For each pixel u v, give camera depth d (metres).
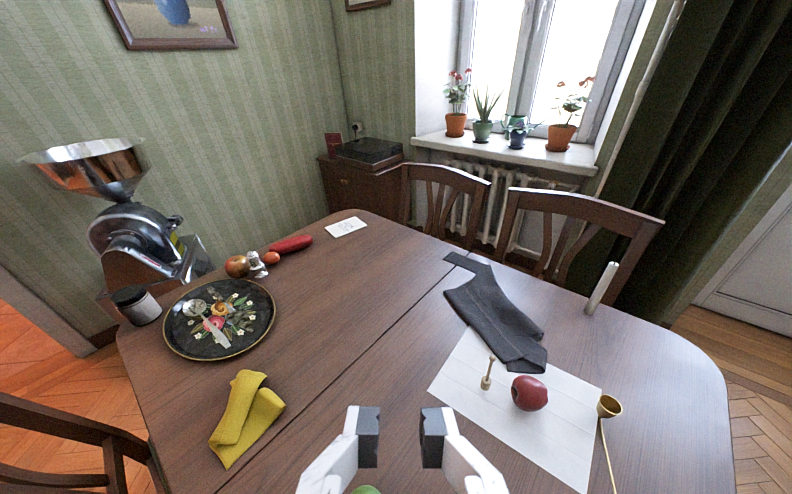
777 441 1.106
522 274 0.865
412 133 1.975
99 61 1.243
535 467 0.466
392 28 1.700
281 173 2.074
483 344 0.665
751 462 1.055
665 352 0.628
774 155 0.863
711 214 1.035
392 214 2.147
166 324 0.739
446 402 0.558
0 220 1.194
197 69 1.504
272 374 0.624
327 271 0.917
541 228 1.831
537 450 0.485
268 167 1.985
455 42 1.845
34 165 1.009
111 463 0.626
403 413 0.545
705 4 0.862
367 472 0.470
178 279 1.268
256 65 1.705
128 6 1.244
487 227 1.950
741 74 0.820
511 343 0.655
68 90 1.207
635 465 0.462
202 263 1.510
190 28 1.420
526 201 0.929
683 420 0.514
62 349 1.616
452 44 1.836
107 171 1.098
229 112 1.686
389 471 0.470
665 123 1.010
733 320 1.588
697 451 0.475
